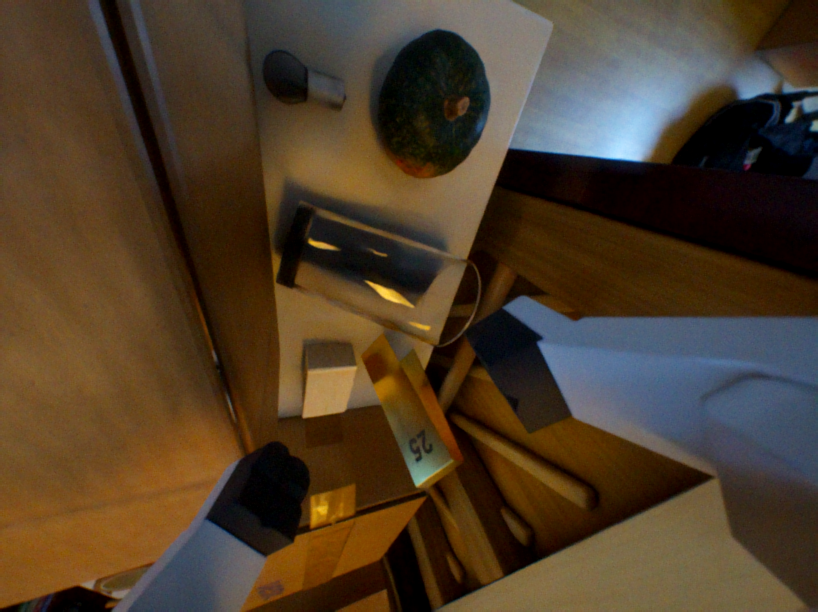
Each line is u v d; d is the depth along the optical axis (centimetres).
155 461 8.0
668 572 16.0
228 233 7.3
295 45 14.2
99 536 9.5
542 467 28.6
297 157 17.3
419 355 34.7
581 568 21.0
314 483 28.2
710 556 14.3
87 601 106.1
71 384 5.6
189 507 10.2
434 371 54.1
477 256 39.8
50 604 92.0
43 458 6.6
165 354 5.9
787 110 102.6
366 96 16.5
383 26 14.8
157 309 5.2
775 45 95.8
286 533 5.6
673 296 15.3
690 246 14.6
